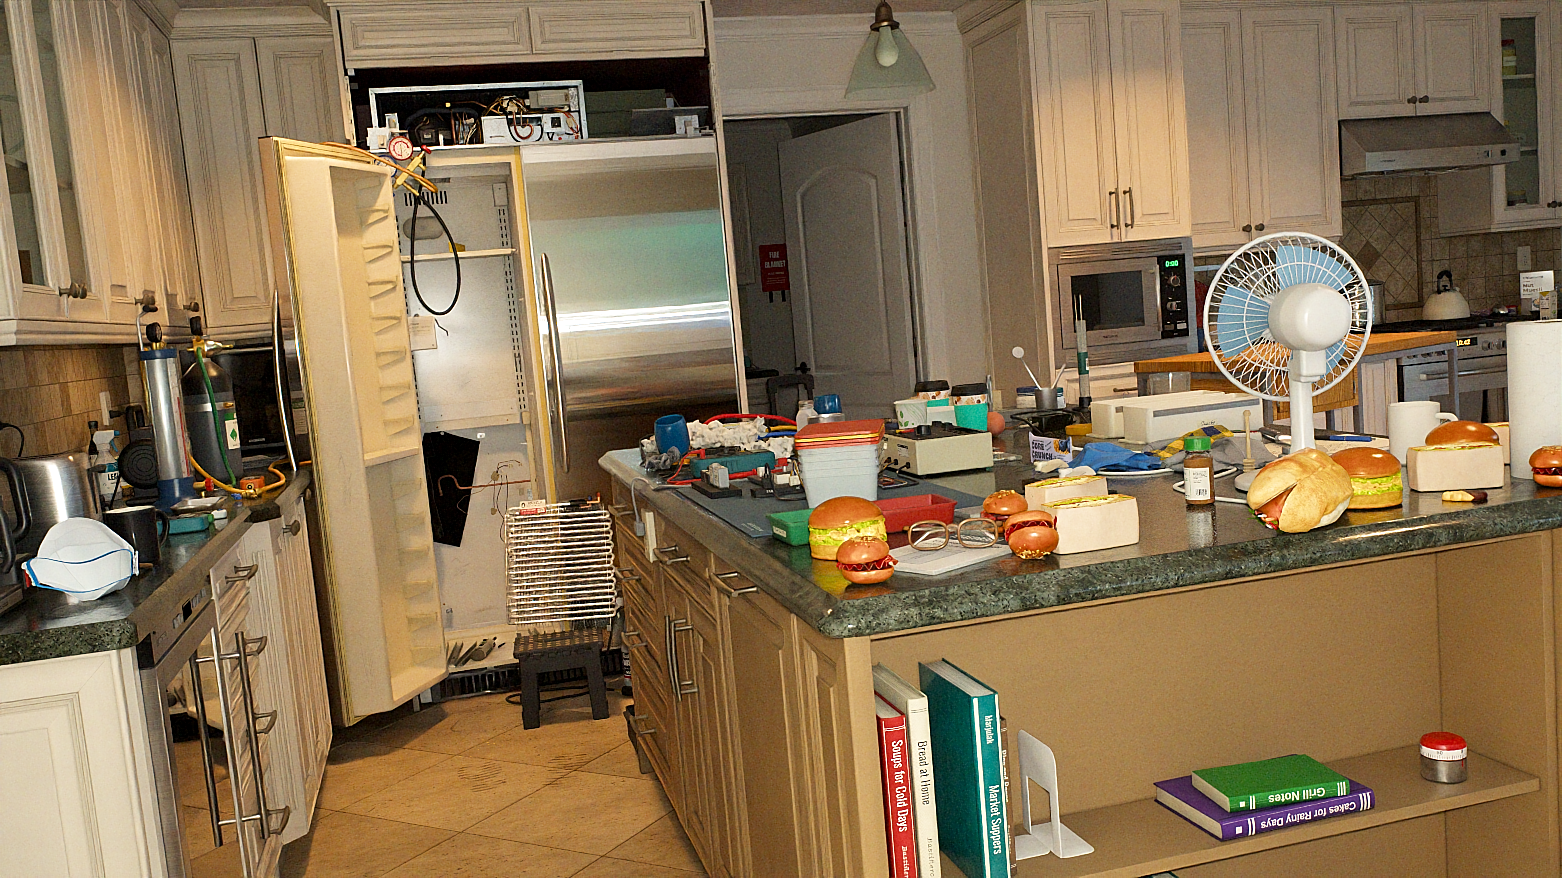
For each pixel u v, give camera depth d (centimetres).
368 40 426.2
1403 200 619.1
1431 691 205.7
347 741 420.8
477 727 423.8
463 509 503.2
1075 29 502.4
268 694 307.5
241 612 291.3
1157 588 162.4
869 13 538.7
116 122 353.2
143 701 203.2
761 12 520.6
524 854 317.7
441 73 447.6
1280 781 182.8
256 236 458.6
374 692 399.8
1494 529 174.9
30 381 366.1
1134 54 509.7
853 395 610.4
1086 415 344.8
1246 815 177.8
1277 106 559.7
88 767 182.6
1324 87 565.1
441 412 491.4
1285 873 201.1
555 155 446.0
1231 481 216.9
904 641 181.5
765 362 825.1
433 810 352.6
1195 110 549.6
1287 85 560.2
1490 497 183.6
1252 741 197.7
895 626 153.4
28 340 255.2
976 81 547.3
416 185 469.6
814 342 631.4
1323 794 180.8
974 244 565.4
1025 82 504.1
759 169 814.4
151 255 378.4
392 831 340.0
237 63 451.9
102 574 203.2
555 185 446.8
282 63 456.3
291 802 312.0
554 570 440.2
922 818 163.7
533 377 459.0
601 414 457.0
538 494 502.1
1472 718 200.1
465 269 489.7
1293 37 559.2
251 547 304.4
